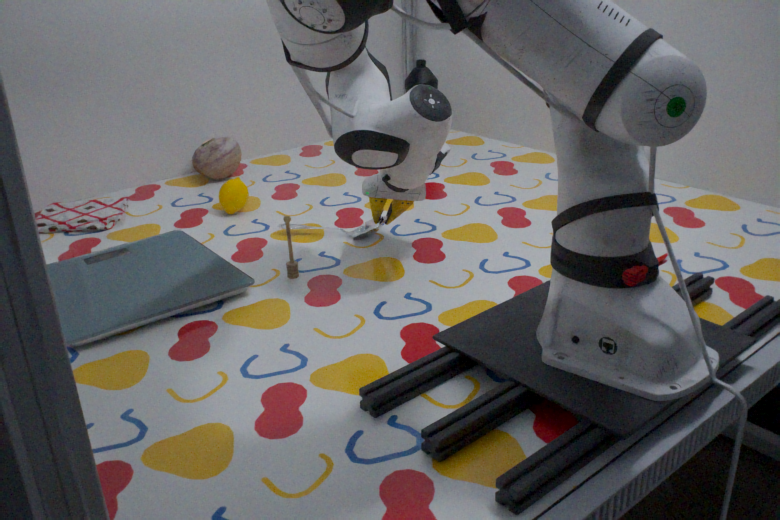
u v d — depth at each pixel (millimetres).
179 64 1716
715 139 1534
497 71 1927
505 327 1004
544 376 893
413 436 854
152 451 843
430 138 1125
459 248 1342
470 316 1110
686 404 896
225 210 1529
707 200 1527
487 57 1939
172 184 1737
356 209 1543
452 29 746
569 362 902
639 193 838
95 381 979
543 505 746
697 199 1534
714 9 1457
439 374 948
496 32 755
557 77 768
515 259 1291
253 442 853
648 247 889
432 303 1152
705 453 1887
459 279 1226
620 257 866
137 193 1685
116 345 1064
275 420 890
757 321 1008
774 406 1776
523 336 981
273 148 1950
